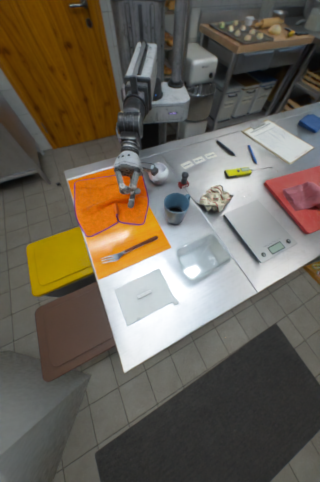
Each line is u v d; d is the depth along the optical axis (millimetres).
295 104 2122
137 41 752
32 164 1550
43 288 756
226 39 1517
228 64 1664
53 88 1602
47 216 1606
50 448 753
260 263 526
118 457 916
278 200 643
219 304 464
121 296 453
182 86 871
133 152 486
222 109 2055
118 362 1113
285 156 770
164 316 444
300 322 1279
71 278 782
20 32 1271
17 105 1609
